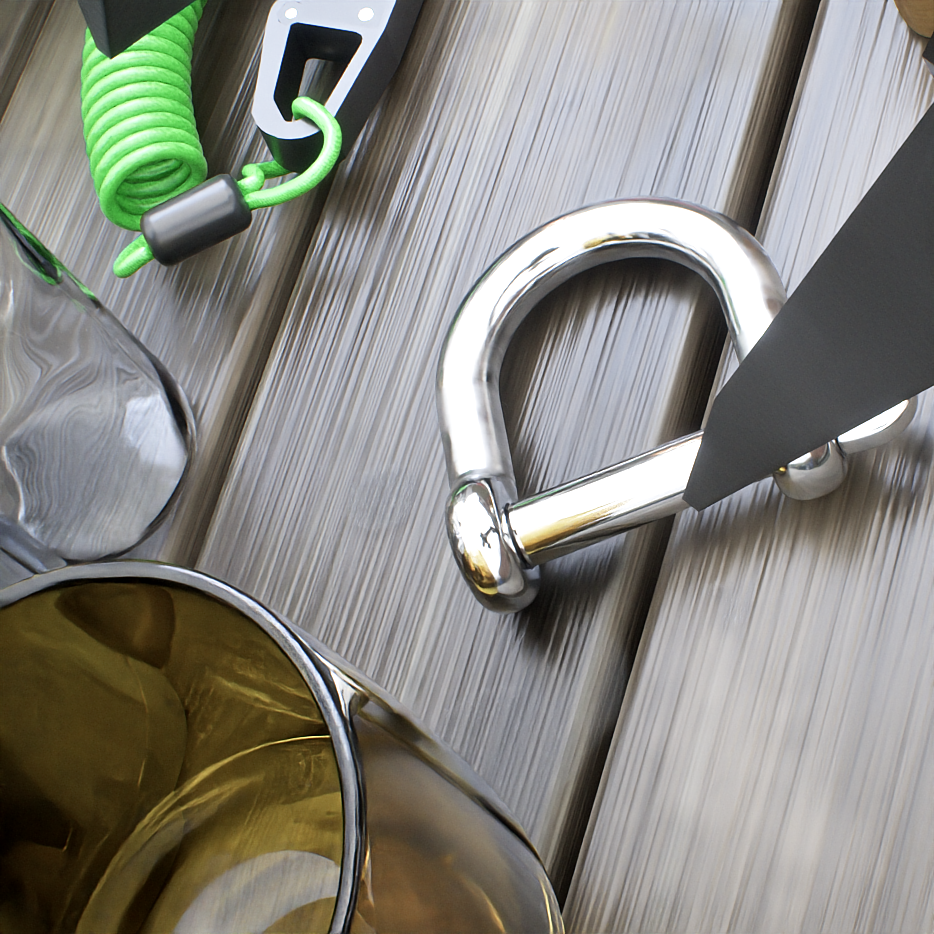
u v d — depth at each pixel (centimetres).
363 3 39.1
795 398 13.8
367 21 38.9
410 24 39.9
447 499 33.6
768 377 13.8
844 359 13.1
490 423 34.7
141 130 38.5
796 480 32.3
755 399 14.1
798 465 32.2
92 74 39.2
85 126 39.1
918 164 11.2
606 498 33.1
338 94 38.3
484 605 33.5
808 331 13.1
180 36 39.8
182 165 39.6
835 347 13.1
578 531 33.2
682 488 32.9
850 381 13.2
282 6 39.3
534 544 33.3
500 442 34.6
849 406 13.4
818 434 13.9
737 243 34.6
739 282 34.2
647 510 33.1
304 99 38.0
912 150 11.2
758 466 14.8
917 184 11.4
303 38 39.6
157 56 39.2
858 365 13.0
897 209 11.6
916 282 12.0
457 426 34.7
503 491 33.9
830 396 13.5
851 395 13.3
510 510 33.5
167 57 39.3
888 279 12.2
